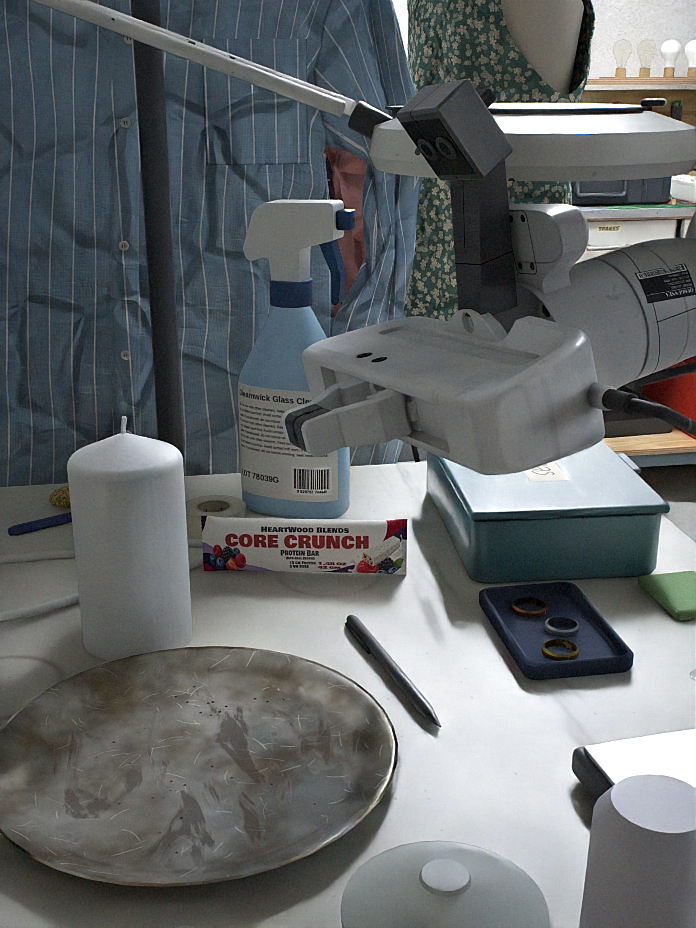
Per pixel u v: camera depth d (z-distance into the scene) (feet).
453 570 2.697
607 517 2.583
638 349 1.876
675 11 11.382
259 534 2.636
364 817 1.737
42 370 3.687
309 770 1.906
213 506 2.984
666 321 1.884
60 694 2.097
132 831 1.753
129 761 1.933
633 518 2.589
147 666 2.203
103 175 3.532
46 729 2.016
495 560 2.590
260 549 2.646
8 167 3.450
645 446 10.901
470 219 1.798
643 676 2.219
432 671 2.240
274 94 3.506
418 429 1.756
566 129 1.904
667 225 10.049
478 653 2.309
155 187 3.304
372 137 2.173
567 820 1.791
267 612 2.489
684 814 1.114
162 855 1.699
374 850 1.724
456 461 1.629
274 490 2.985
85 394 3.745
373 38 3.533
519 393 1.536
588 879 1.162
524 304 2.017
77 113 3.461
